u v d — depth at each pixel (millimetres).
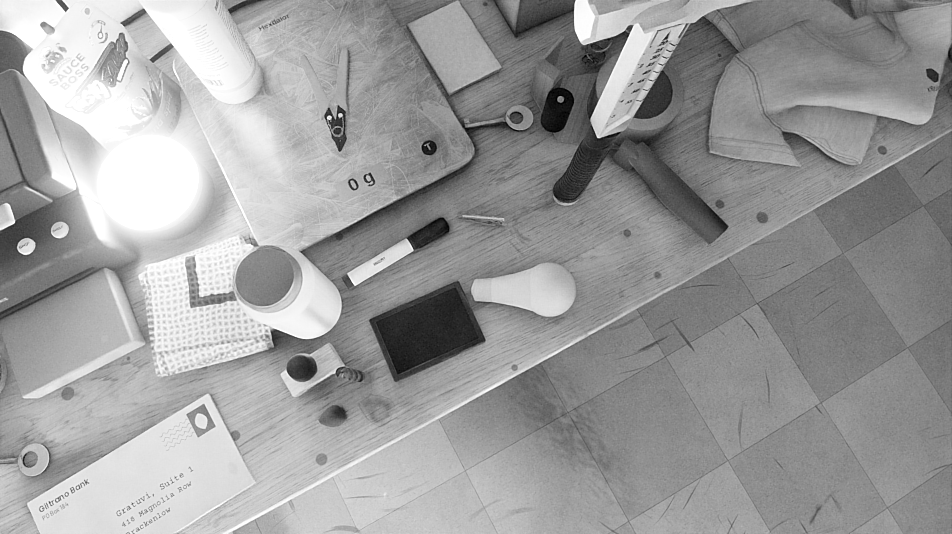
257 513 605
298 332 582
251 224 648
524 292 619
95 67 569
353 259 671
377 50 701
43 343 614
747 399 1519
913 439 1499
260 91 687
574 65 734
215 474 610
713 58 739
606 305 662
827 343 1556
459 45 731
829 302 1583
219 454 615
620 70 430
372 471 1467
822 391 1526
